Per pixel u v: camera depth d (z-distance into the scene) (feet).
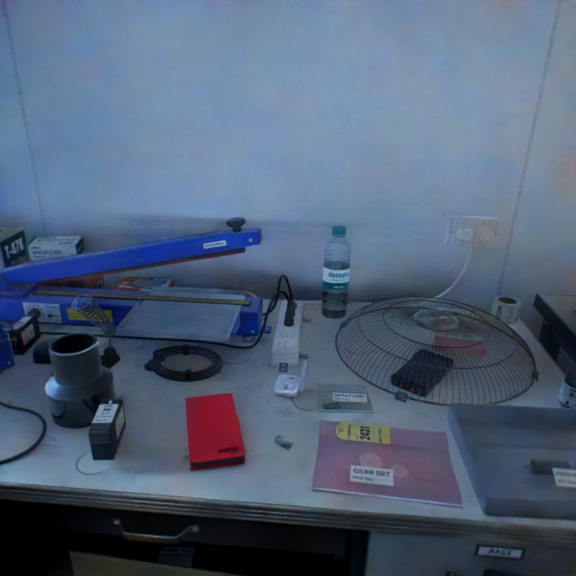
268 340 3.720
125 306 3.723
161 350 3.456
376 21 3.594
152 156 4.124
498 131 3.818
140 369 3.331
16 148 4.196
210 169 4.126
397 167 3.990
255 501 2.327
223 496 2.351
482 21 3.537
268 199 4.185
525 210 4.038
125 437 2.715
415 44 3.631
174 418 2.870
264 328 3.507
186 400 2.923
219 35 3.719
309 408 2.977
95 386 2.769
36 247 4.036
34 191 4.335
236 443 2.594
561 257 4.167
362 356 3.534
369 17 3.588
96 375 2.789
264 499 2.339
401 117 3.838
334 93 3.811
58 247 4.060
